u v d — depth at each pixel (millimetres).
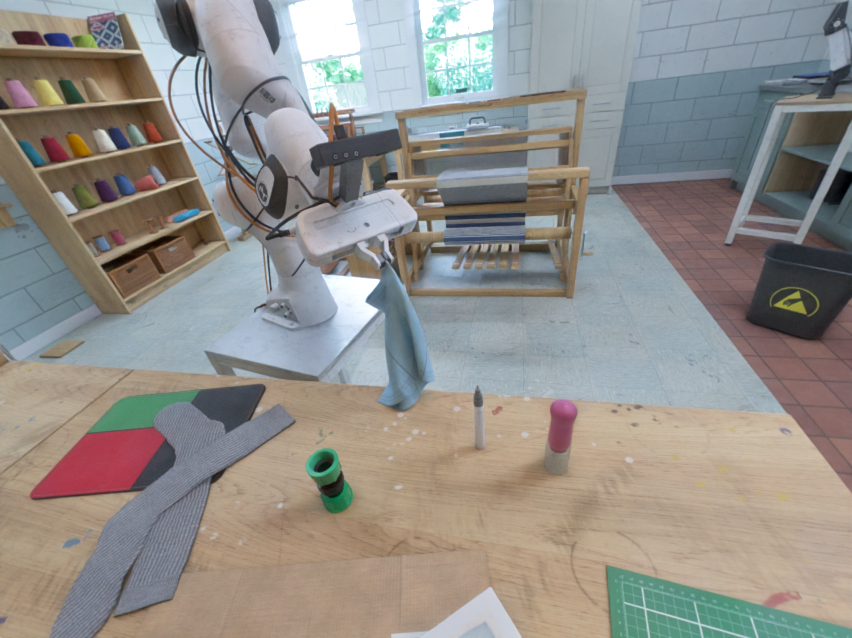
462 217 2325
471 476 542
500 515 490
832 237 2542
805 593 386
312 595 433
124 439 682
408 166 2439
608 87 3439
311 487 557
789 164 3032
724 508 465
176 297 3021
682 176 4085
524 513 489
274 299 986
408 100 4229
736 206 3292
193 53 698
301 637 401
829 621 365
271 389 758
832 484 475
